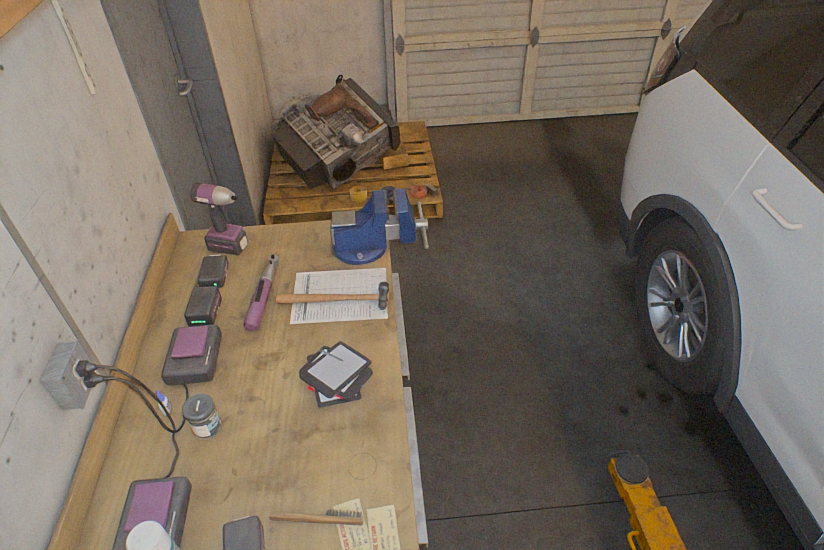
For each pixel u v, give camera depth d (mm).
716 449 2306
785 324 1715
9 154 1114
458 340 2757
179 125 2594
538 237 3306
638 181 2537
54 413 1194
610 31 3897
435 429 2405
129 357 1510
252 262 1840
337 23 3762
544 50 3973
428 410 2474
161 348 1587
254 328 1607
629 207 2671
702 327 2205
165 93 2447
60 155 1296
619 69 4117
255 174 3410
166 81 2471
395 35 3786
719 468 2246
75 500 1206
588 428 2390
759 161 1821
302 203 3403
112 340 1471
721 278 1961
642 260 2596
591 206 3509
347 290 1734
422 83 4056
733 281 1928
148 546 990
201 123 2834
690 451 2302
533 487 2209
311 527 1214
